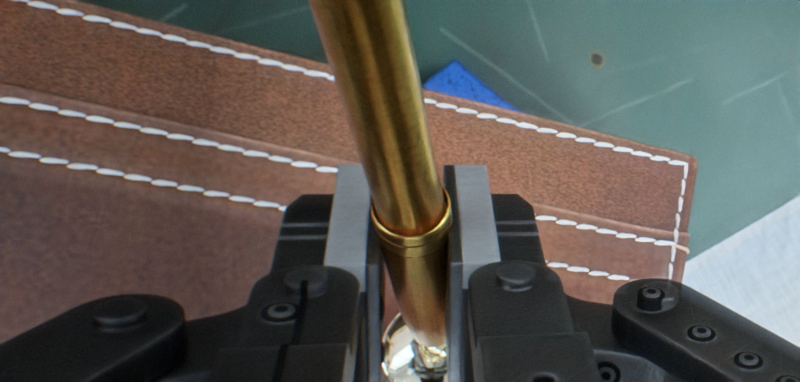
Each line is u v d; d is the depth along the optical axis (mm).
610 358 138
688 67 485
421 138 132
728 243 485
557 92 472
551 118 470
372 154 131
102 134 202
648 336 135
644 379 139
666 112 482
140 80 207
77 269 195
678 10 486
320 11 109
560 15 473
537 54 470
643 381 139
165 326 124
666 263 226
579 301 149
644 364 138
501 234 165
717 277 483
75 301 194
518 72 468
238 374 109
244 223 205
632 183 230
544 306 137
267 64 215
